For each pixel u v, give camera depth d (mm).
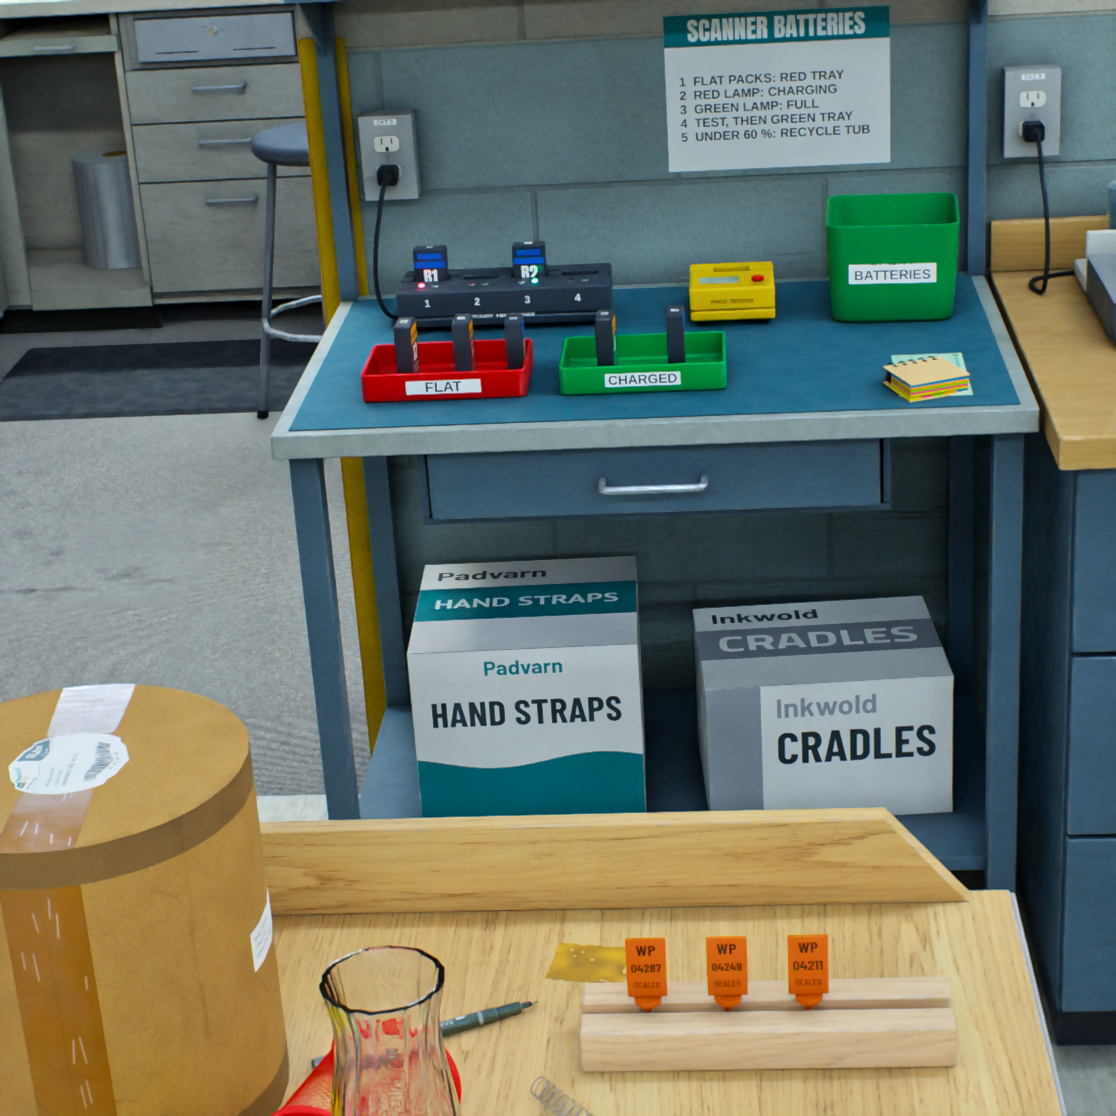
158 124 5934
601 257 3190
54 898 1309
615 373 2735
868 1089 1444
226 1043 1397
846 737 2978
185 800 1345
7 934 1320
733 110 3099
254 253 6048
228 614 4380
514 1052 1504
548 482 2708
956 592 3297
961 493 3238
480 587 3150
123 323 6228
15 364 5986
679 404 2697
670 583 3374
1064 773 2726
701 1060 1469
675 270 3191
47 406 5614
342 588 4466
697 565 3360
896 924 1621
